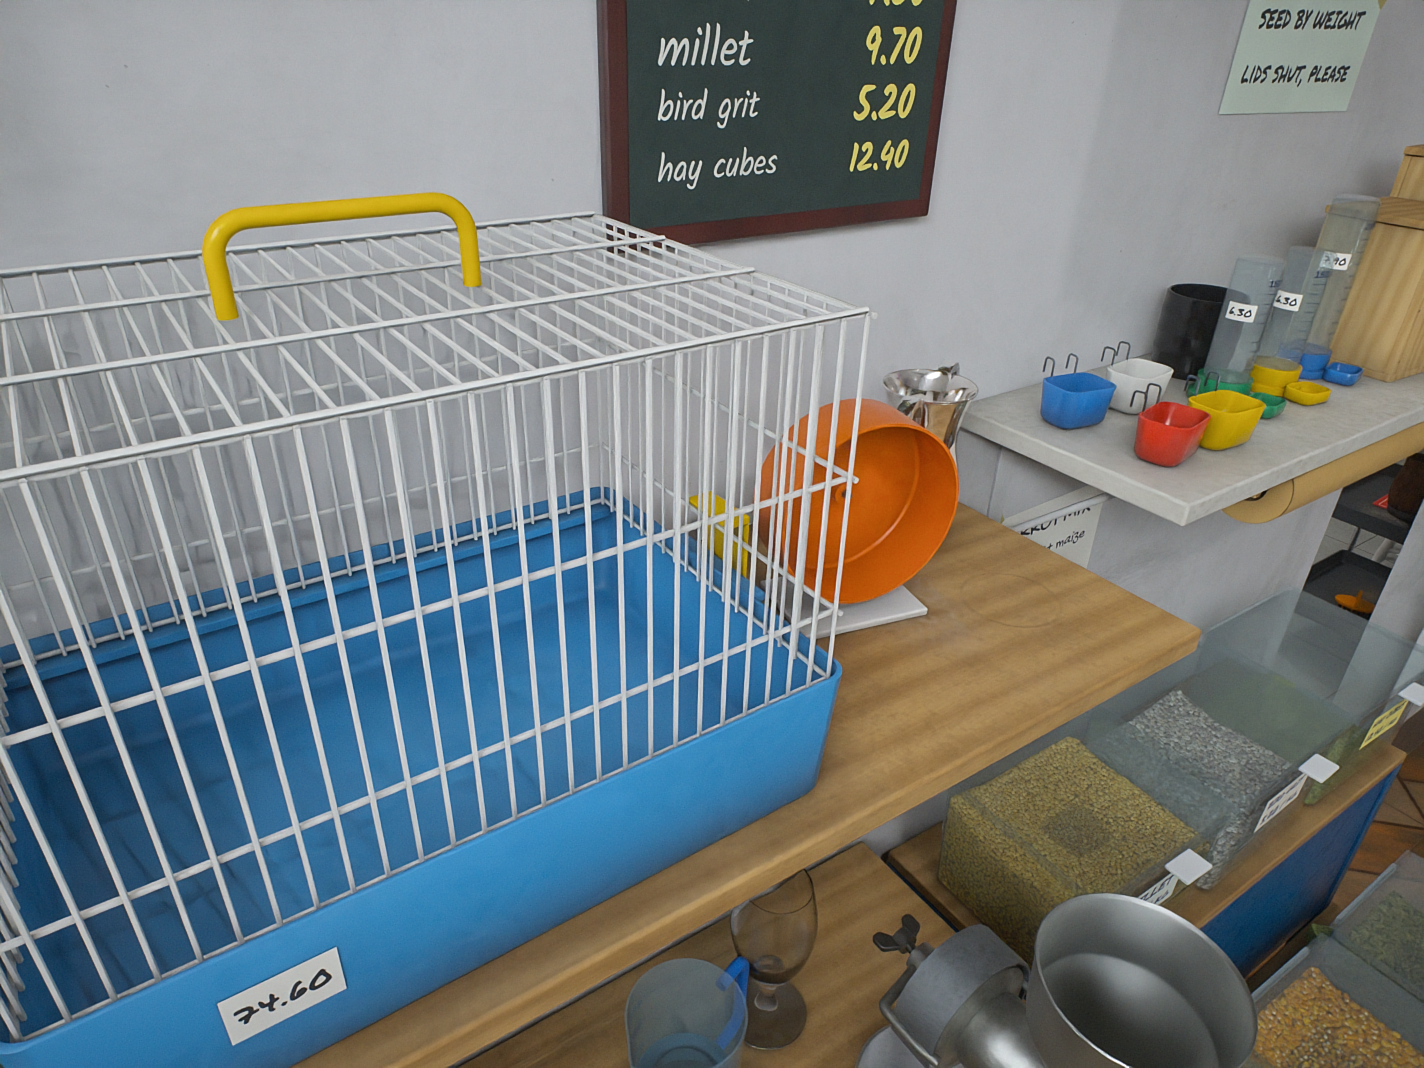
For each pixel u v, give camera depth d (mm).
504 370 605
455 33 505
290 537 572
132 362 311
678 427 355
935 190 751
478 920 398
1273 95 956
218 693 551
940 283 800
